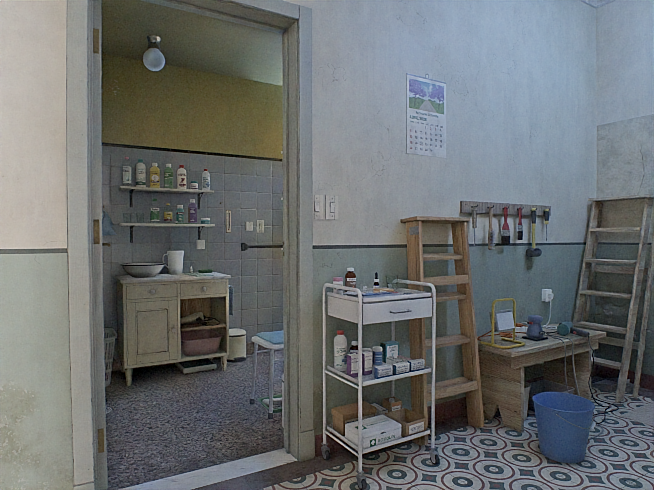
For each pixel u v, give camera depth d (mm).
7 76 1519
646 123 3072
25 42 1543
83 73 1623
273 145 4211
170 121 3734
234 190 4020
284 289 2219
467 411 2523
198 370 3509
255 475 1986
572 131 3210
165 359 3309
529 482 1913
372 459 2132
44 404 1595
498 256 2821
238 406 2813
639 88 3104
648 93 3055
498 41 2790
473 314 2467
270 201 4199
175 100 3751
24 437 1564
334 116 2192
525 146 2939
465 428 2475
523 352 2371
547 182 3066
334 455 2173
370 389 2333
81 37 1617
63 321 1622
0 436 1527
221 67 3775
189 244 3828
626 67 3175
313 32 2124
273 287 4230
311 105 2106
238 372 3530
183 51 3440
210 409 2760
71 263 1617
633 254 3160
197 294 3421
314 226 2146
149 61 3136
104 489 1859
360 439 1871
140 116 3614
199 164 3857
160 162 3693
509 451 2200
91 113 1726
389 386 2396
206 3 1902
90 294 1666
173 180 3749
